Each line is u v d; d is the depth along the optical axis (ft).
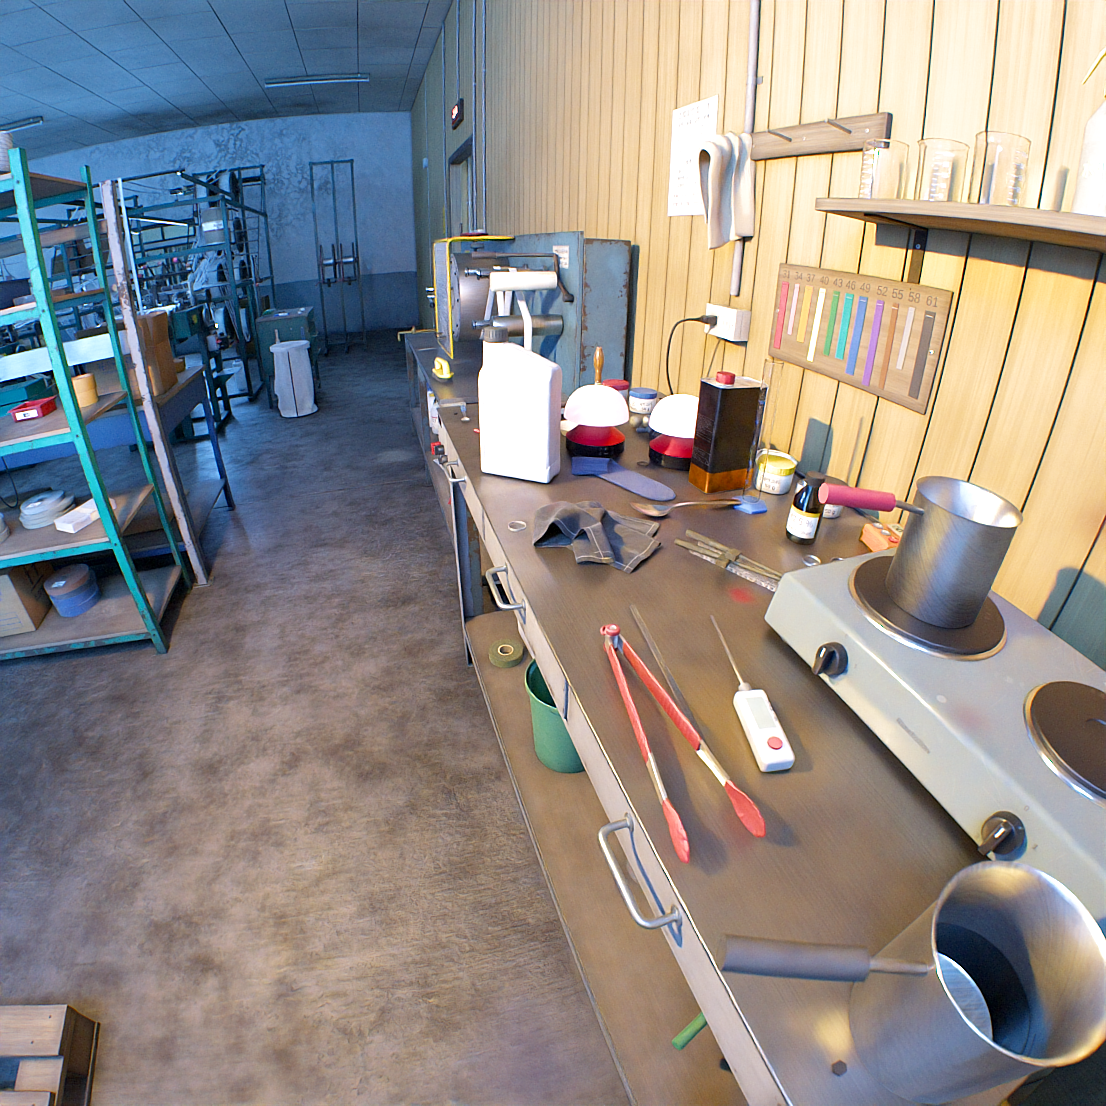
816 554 2.527
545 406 2.916
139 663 5.517
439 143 15.550
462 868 3.811
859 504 1.522
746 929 1.065
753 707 1.608
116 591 6.083
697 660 1.887
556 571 2.374
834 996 0.905
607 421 3.360
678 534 2.675
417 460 10.926
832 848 1.230
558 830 3.537
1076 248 1.550
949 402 2.348
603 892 3.133
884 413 2.770
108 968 2.706
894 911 1.056
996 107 1.649
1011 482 2.091
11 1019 1.970
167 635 5.990
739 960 0.687
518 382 2.904
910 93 2.017
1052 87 1.391
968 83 1.721
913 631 1.573
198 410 14.908
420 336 10.174
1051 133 1.486
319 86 17.243
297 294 25.464
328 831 4.001
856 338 2.824
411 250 26.255
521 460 3.136
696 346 4.484
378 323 27.640
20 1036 1.908
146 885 3.328
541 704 3.576
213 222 13.058
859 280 2.700
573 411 3.407
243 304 20.966
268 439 12.254
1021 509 2.068
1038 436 1.921
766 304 3.535
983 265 1.982
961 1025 0.569
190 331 10.952
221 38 11.256
